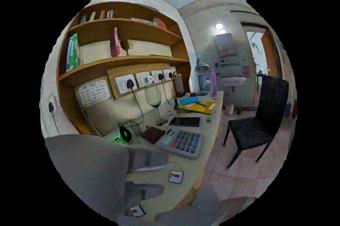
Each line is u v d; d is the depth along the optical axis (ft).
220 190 0.972
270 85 0.769
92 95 1.049
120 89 1.122
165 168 0.535
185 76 2.888
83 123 0.789
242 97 3.909
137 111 1.880
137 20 0.914
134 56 1.045
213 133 0.770
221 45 3.192
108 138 1.003
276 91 0.545
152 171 0.520
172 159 0.615
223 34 2.670
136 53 1.695
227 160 1.869
